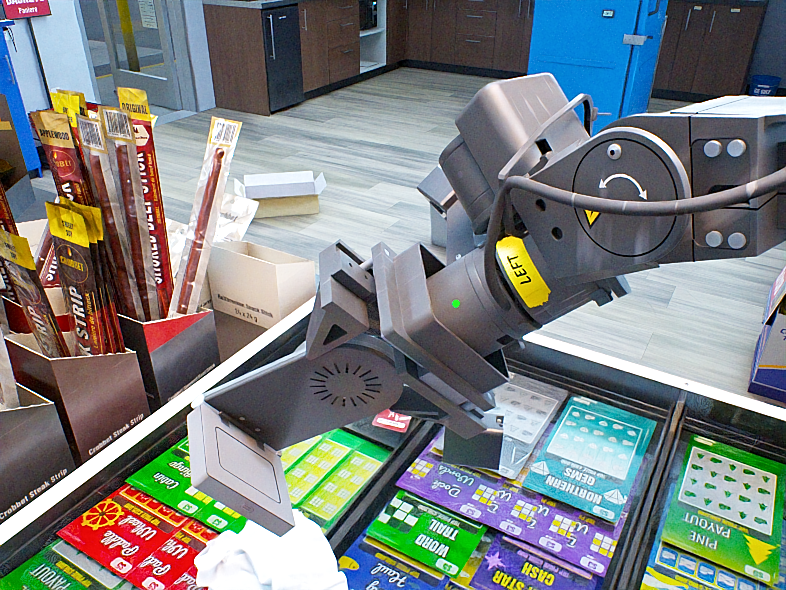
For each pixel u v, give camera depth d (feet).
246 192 12.717
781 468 2.483
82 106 2.452
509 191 0.980
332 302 1.142
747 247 0.777
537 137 1.007
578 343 8.661
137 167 2.301
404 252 1.232
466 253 1.288
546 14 12.847
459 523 2.208
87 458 2.417
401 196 13.159
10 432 2.109
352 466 2.474
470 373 1.221
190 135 16.734
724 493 2.343
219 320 3.376
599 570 2.036
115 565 2.039
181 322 2.646
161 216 2.678
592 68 12.842
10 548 2.053
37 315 2.235
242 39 17.595
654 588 1.990
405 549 2.097
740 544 2.129
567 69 13.098
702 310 9.396
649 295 9.762
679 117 0.794
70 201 2.275
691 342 8.690
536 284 1.097
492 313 1.135
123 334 2.557
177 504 2.251
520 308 1.162
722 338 8.775
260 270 3.144
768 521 2.229
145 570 2.028
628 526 2.262
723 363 8.285
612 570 2.110
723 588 1.998
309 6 18.548
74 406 2.302
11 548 2.056
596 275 0.943
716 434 2.622
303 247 11.130
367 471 2.453
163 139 16.430
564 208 0.934
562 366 2.940
